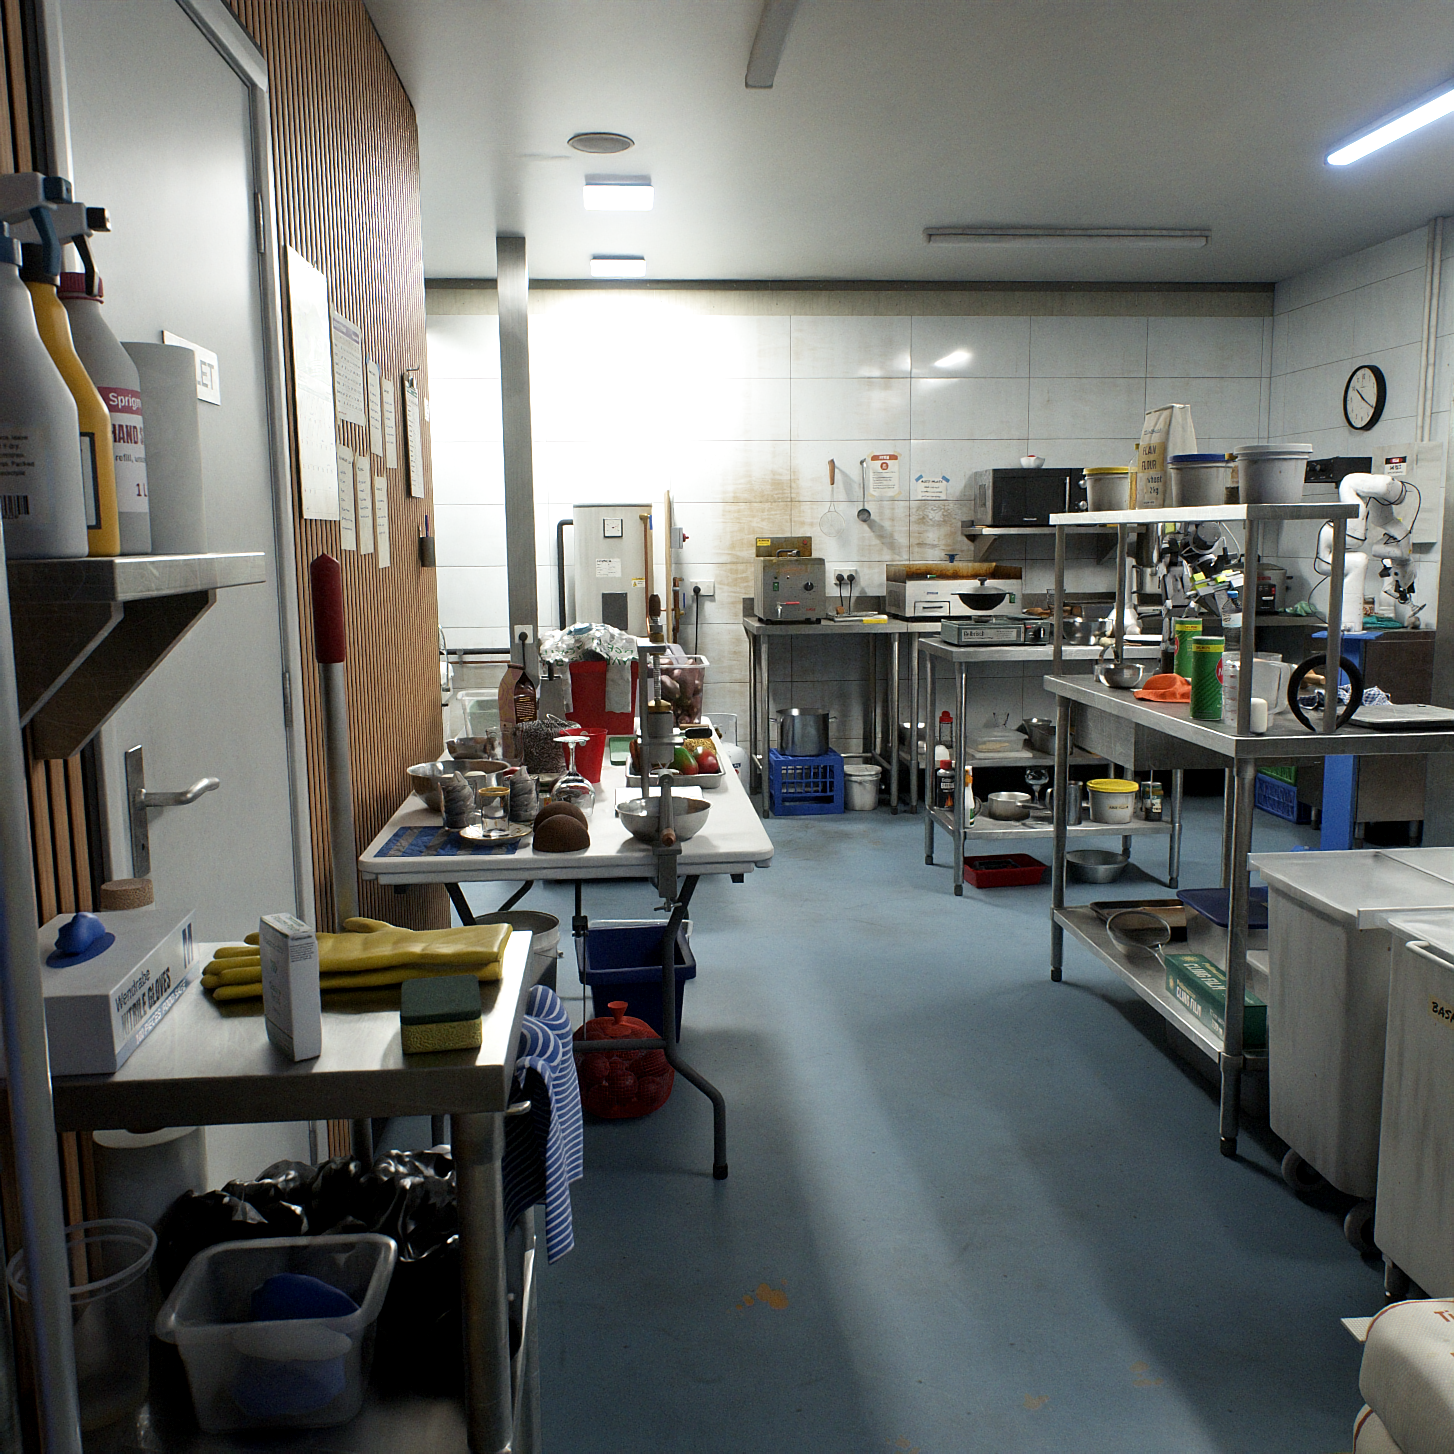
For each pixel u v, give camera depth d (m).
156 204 1.624
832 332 6.479
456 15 3.112
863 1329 2.199
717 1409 2.002
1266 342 6.665
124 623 1.230
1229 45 3.359
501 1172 1.078
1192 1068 3.249
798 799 6.535
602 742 3.083
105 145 1.463
